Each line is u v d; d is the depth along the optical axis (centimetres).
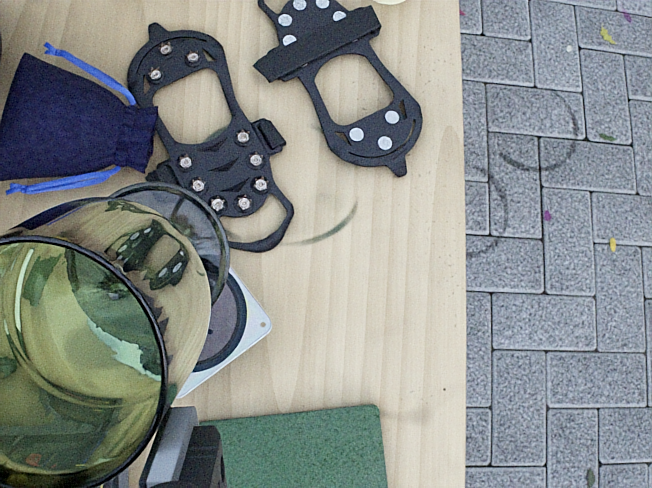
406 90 68.6
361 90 69.1
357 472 60.4
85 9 68.0
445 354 64.4
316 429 60.9
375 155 66.8
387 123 67.6
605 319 144.9
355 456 60.7
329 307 64.2
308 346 63.2
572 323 143.8
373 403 62.7
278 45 68.2
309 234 65.4
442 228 66.9
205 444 16.8
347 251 65.5
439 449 62.5
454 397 63.6
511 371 140.3
